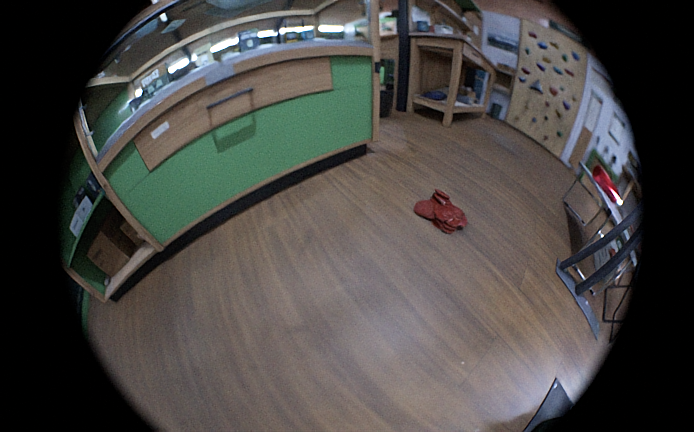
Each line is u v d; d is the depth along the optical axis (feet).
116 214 0.862
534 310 0.882
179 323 0.962
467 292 1.244
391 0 5.396
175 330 0.885
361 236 1.760
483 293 1.200
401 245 1.659
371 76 1.830
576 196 2.035
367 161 2.730
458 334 1.002
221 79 0.906
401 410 0.628
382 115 4.341
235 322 1.130
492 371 0.656
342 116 2.051
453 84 3.086
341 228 1.841
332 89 1.718
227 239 1.780
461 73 4.986
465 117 5.312
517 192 2.144
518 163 2.915
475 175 2.451
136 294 0.959
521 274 1.214
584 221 1.385
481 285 1.259
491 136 4.032
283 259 1.604
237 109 1.232
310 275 1.489
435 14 2.397
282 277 1.473
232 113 1.224
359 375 0.885
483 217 1.823
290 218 1.970
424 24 2.343
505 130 5.012
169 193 1.160
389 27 7.552
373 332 1.126
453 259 1.495
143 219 0.973
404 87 4.298
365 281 1.433
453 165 2.645
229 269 1.506
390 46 3.684
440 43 2.504
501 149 3.379
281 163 1.978
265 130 1.586
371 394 0.763
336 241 1.732
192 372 0.626
